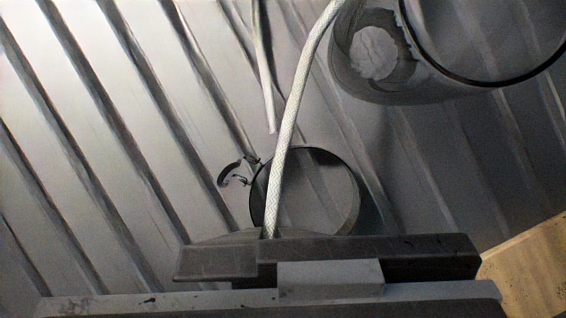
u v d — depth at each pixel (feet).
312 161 0.925
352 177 0.854
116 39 0.831
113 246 0.886
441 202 0.922
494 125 0.895
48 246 0.879
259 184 0.925
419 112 0.883
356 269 0.269
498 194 0.916
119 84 0.843
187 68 0.846
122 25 0.866
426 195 0.912
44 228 0.873
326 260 0.276
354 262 0.274
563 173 0.918
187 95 0.853
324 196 0.937
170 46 0.839
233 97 0.859
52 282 0.889
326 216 0.902
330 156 0.885
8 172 0.854
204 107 0.858
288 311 0.258
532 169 0.918
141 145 0.861
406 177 0.900
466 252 0.283
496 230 0.969
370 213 0.907
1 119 0.844
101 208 0.879
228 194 0.885
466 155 0.942
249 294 0.271
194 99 0.855
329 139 0.881
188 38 0.876
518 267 0.911
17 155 0.878
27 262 0.907
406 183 0.902
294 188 0.890
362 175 0.897
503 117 0.925
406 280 0.294
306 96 0.866
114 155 0.861
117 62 0.837
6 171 0.854
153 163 0.868
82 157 0.897
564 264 0.915
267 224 0.585
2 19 0.817
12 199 0.862
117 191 0.871
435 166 0.900
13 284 0.885
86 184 0.870
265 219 0.587
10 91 0.834
